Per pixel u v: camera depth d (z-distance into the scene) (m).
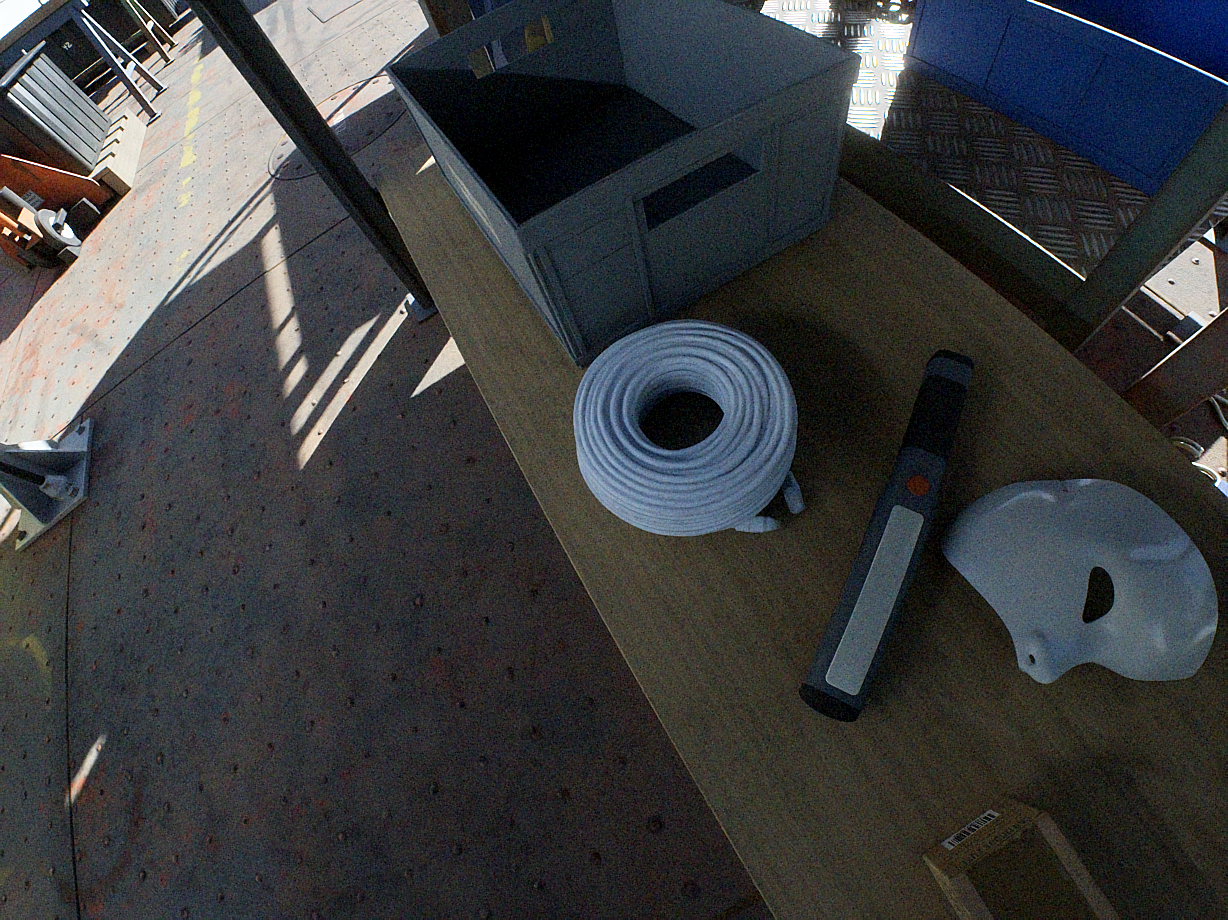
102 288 1.393
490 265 0.549
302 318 1.011
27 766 0.712
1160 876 0.215
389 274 0.996
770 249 0.449
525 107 0.601
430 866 0.531
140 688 0.725
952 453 0.352
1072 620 0.266
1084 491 0.288
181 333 1.127
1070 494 0.290
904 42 0.668
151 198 1.605
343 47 1.753
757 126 0.328
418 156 0.698
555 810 0.533
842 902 0.255
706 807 0.502
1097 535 0.266
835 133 0.371
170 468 0.925
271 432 0.889
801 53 0.357
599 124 0.612
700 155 0.327
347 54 1.698
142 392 1.068
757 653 0.329
